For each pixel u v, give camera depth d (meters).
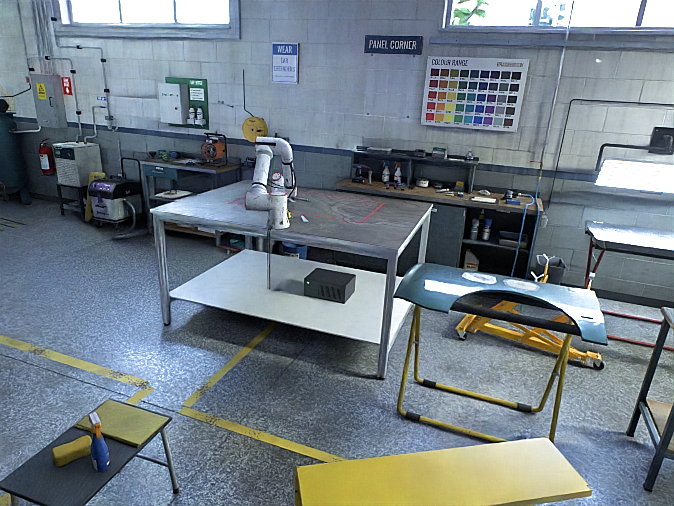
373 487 1.126
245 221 3.031
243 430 2.490
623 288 4.342
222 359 3.117
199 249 5.122
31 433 2.388
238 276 3.873
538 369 3.207
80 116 6.013
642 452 2.495
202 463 2.261
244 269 4.026
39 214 6.052
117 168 6.061
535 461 1.235
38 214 6.049
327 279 3.540
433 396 2.859
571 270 4.456
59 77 5.919
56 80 5.887
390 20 4.345
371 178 4.851
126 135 5.845
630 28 3.834
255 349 3.256
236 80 5.084
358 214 3.355
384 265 4.546
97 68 5.688
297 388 2.862
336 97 4.750
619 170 3.881
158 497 2.065
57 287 4.026
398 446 2.440
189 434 2.441
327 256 5.128
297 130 5.012
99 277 4.272
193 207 3.295
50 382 2.789
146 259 4.756
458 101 4.313
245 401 2.719
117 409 1.973
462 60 4.196
